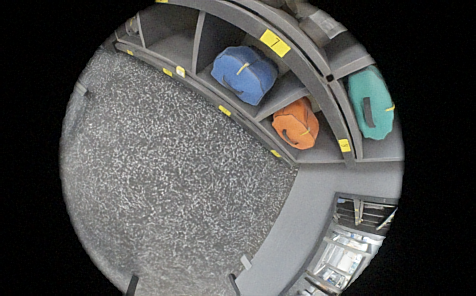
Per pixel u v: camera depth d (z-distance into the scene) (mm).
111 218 252
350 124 157
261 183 518
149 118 345
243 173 484
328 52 136
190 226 386
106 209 247
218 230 428
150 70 334
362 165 238
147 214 325
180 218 374
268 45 120
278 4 66
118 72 263
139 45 207
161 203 351
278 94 301
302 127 310
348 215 206
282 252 334
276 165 559
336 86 122
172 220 361
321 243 230
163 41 247
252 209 495
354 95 126
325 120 399
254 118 379
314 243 259
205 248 399
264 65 263
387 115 72
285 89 270
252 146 507
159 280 284
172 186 373
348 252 133
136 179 320
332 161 297
